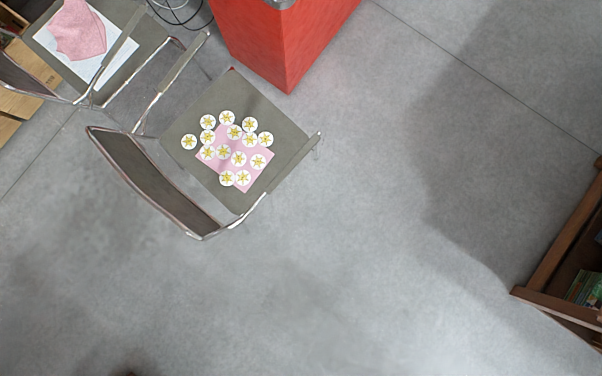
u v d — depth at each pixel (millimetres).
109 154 853
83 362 1549
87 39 1225
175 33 1714
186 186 1634
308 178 1641
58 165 1642
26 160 1644
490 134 1667
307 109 1676
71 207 1622
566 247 1509
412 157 1654
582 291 1405
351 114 1674
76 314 1571
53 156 1647
